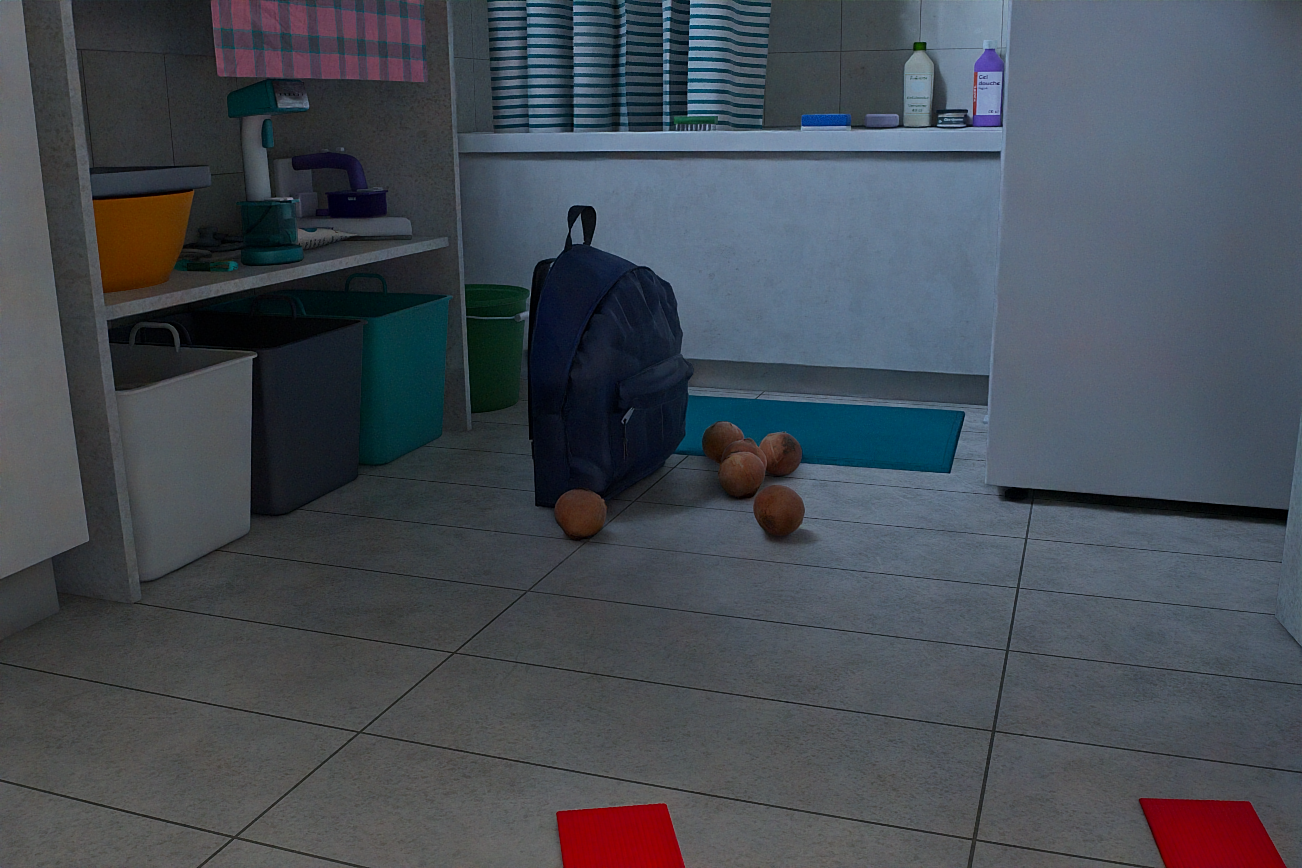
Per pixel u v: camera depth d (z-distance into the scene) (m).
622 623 1.475
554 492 1.890
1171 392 1.783
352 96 2.293
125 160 2.092
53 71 1.387
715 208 2.593
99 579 1.558
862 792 1.097
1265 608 1.482
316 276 2.417
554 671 1.349
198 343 2.154
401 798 1.097
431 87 2.234
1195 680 1.298
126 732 1.218
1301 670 1.314
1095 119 1.727
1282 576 1.415
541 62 2.738
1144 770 1.121
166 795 1.103
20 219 1.339
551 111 2.772
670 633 1.444
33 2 1.373
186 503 1.660
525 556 1.704
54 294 1.395
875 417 2.412
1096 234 1.765
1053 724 1.212
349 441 2.032
